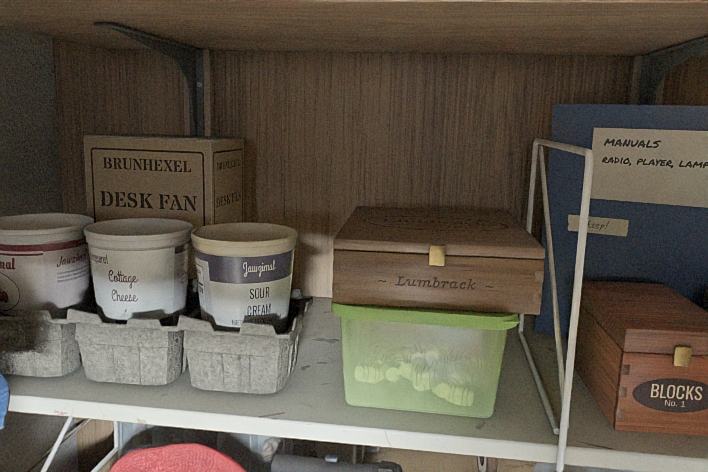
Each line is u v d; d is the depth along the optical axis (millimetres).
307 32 681
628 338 545
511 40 701
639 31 605
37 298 620
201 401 595
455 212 726
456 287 549
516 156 872
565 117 759
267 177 927
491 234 593
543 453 534
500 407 600
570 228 773
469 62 858
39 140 926
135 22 640
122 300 604
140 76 925
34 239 604
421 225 630
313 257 939
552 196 781
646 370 549
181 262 629
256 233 676
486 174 882
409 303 556
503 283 544
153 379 614
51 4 543
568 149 549
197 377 608
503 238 575
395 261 550
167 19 613
